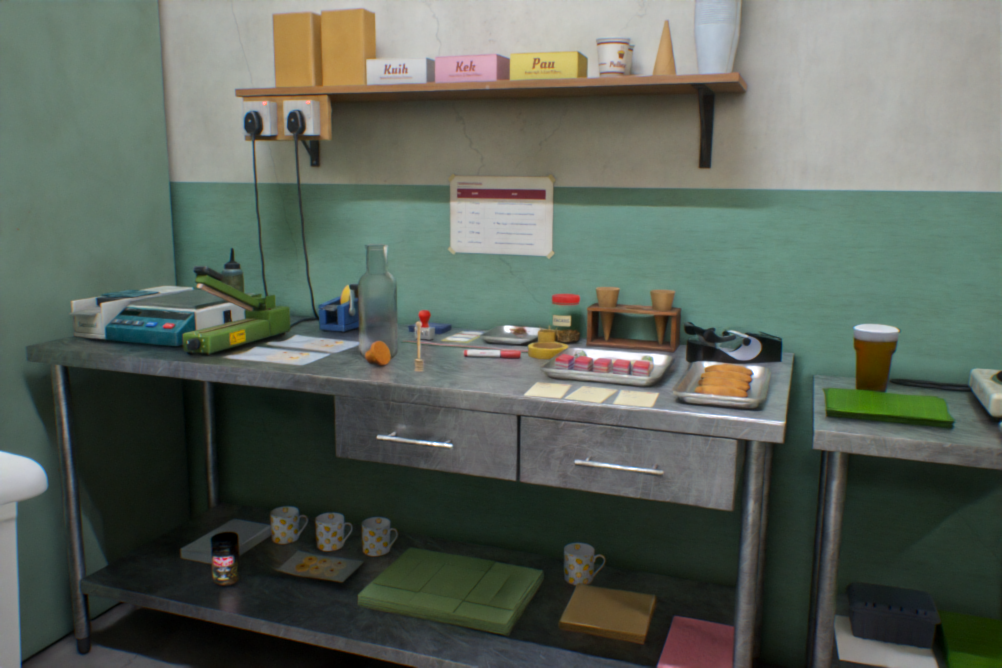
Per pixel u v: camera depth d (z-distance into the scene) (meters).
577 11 2.145
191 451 2.822
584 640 1.959
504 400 1.685
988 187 1.901
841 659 1.838
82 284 2.322
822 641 1.730
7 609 1.149
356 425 1.822
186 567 2.307
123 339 2.146
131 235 2.477
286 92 2.200
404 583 2.156
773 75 2.014
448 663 1.875
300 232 2.534
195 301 2.226
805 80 1.992
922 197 1.949
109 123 2.372
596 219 2.218
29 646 2.245
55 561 2.304
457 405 1.723
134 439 2.545
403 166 2.383
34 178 2.157
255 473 2.746
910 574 2.098
